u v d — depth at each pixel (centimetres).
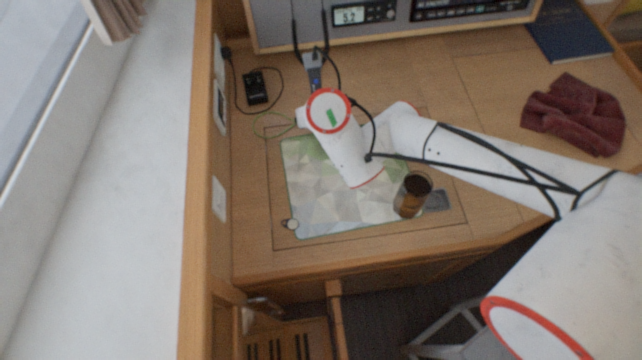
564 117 91.8
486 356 70.6
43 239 61.2
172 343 54.0
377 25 103.1
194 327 52.5
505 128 95.4
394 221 83.6
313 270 76.9
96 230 63.2
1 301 53.6
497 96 100.7
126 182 67.7
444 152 51.4
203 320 53.0
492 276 152.1
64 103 65.2
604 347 24.9
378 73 106.3
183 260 57.4
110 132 73.5
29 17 96.1
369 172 59.4
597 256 28.5
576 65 105.5
